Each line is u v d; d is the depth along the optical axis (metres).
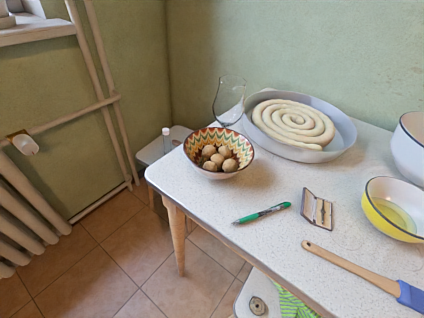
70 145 0.889
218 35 0.836
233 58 0.853
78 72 0.769
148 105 1.140
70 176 0.964
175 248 0.713
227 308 0.901
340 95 0.687
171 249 1.070
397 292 0.296
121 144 1.124
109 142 1.051
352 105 0.681
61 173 0.919
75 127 0.867
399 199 0.407
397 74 0.570
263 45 0.750
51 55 0.676
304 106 0.636
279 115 0.583
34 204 0.713
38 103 0.715
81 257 1.005
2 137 0.679
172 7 0.893
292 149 0.471
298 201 0.415
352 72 0.632
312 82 0.718
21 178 0.634
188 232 1.129
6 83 0.620
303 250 0.343
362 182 0.467
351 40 0.591
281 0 0.641
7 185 0.709
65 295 0.887
